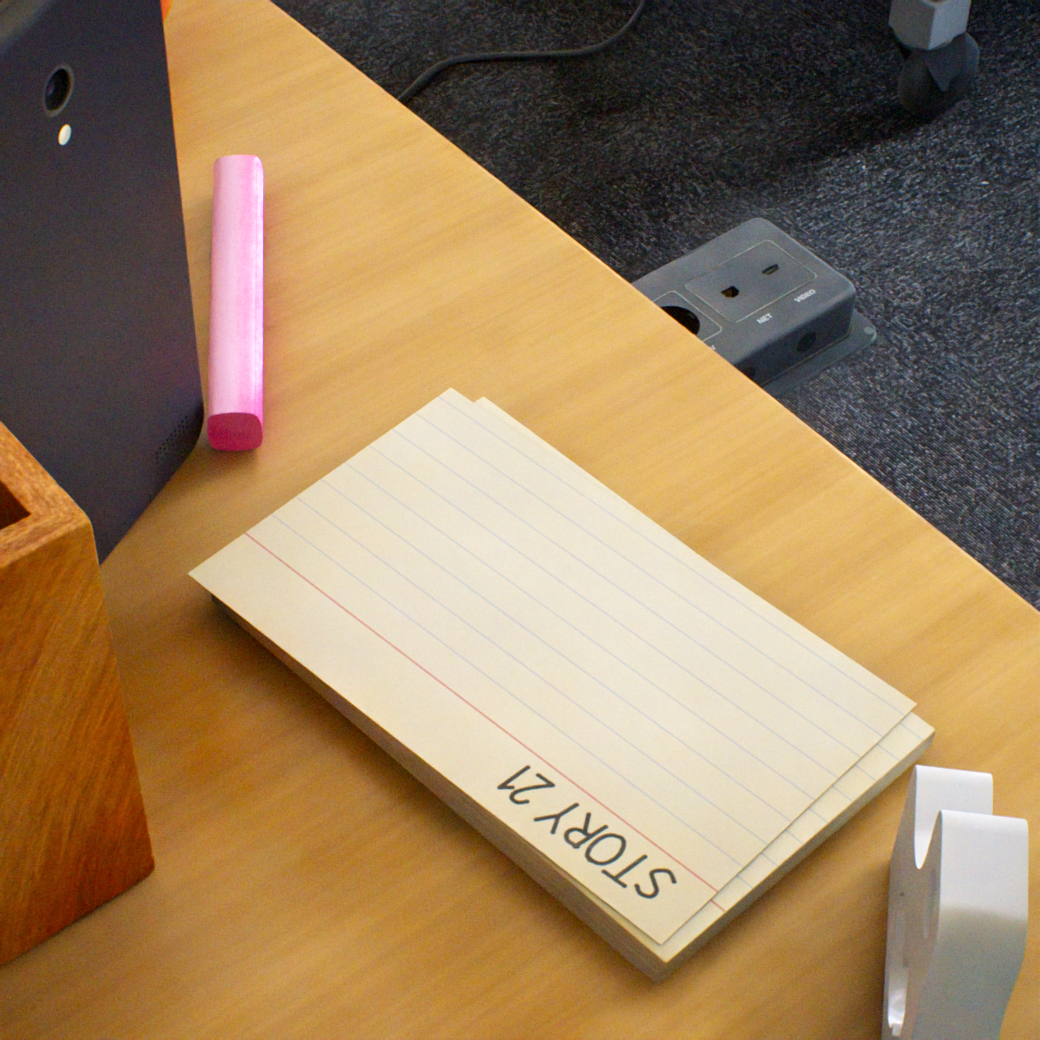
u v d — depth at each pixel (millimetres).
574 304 533
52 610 356
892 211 1775
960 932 341
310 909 419
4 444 360
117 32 404
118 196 426
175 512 485
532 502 476
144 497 481
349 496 476
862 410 1622
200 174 563
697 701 441
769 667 448
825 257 1735
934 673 461
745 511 490
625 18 1942
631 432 505
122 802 401
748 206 1774
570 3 1955
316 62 596
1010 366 1658
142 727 446
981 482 1577
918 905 371
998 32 1945
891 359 1659
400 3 1949
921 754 445
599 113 1849
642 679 445
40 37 381
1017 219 1773
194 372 483
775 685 445
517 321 529
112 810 401
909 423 1615
